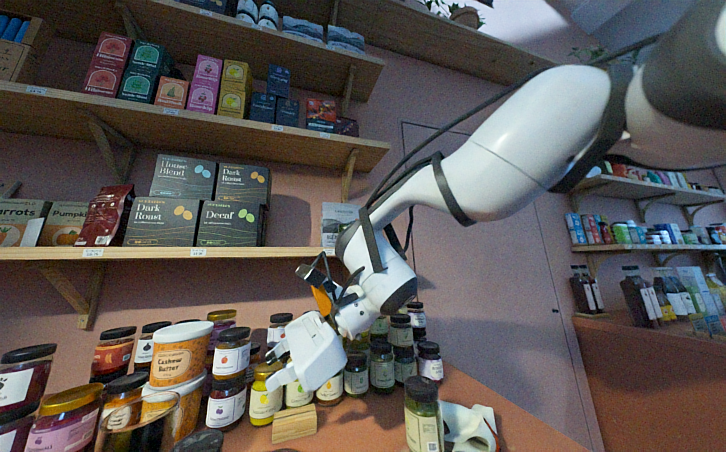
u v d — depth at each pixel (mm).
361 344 645
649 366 883
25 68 557
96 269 605
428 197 289
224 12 732
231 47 781
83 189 657
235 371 423
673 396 825
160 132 650
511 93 1471
